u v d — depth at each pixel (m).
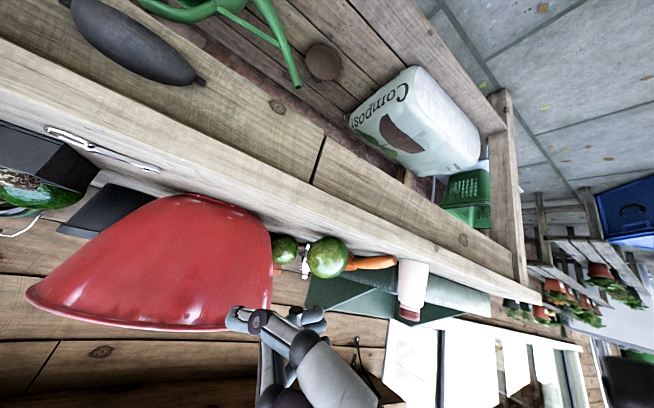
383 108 0.710
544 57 0.806
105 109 0.166
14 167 0.202
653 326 2.160
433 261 0.381
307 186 0.256
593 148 1.137
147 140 0.177
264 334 0.142
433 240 0.449
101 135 0.177
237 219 0.308
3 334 0.484
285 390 0.118
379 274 0.525
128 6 0.215
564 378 2.697
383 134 0.772
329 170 0.323
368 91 0.836
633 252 2.220
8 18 0.172
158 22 0.226
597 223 1.334
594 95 0.894
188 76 0.223
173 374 0.611
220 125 0.242
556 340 2.391
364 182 0.361
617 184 1.350
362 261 0.458
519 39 0.772
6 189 0.301
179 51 0.232
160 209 0.274
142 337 0.591
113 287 0.210
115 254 0.229
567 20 0.703
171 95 0.220
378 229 0.313
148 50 0.196
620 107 0.918
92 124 0.162
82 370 0.527
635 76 0.808
